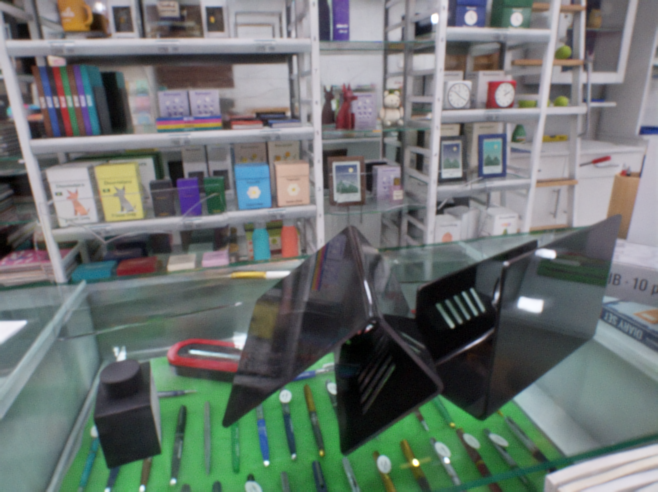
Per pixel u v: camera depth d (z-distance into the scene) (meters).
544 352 0.432
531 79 2.467
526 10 1.541
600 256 0.456
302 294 0.452
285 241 1.621
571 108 1.971
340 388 0.436
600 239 0.443
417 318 0.435
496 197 2.273
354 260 0.422
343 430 0.382
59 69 1.261
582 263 0.430
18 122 1.255
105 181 1.395
